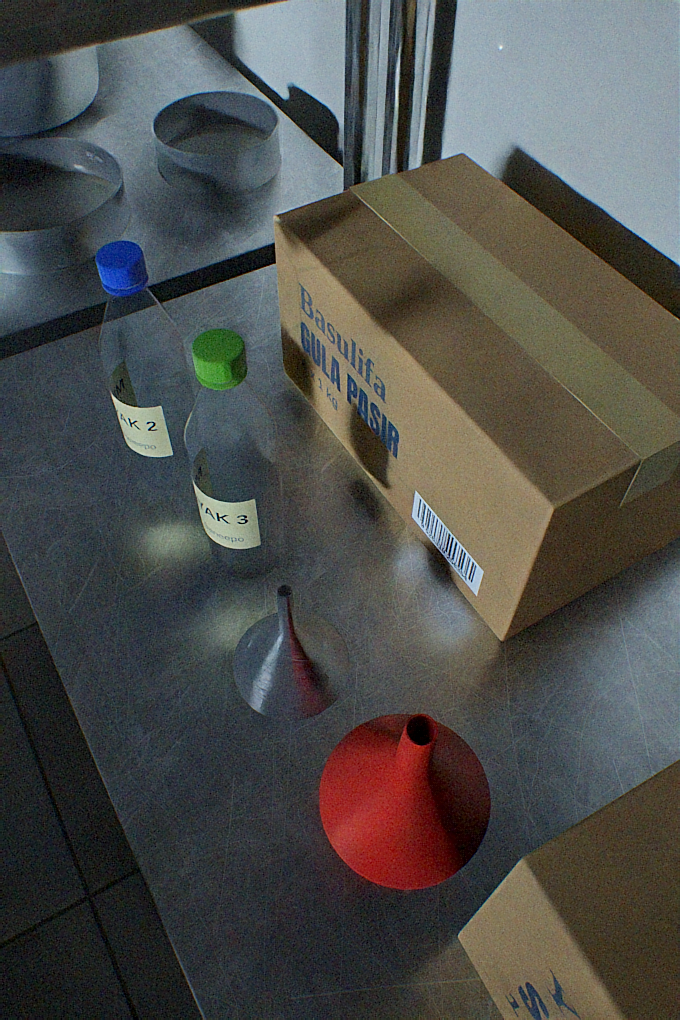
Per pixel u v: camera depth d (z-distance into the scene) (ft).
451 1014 1.579
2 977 2.231
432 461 1.970
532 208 2.207
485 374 1.815
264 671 1.899
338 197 2.229
